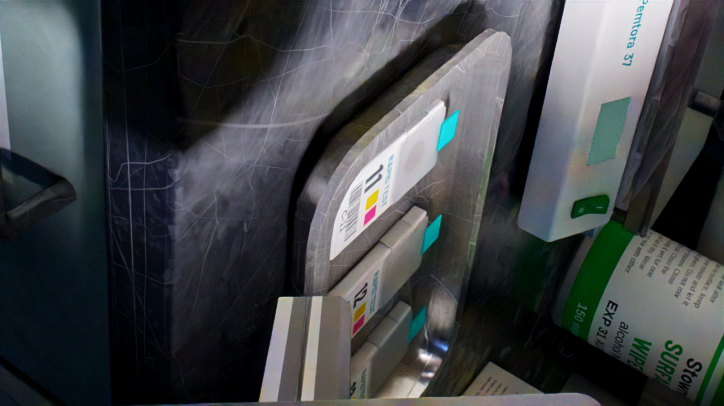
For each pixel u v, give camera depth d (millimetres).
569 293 793
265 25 288
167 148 275
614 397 1041
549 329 846
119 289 316
